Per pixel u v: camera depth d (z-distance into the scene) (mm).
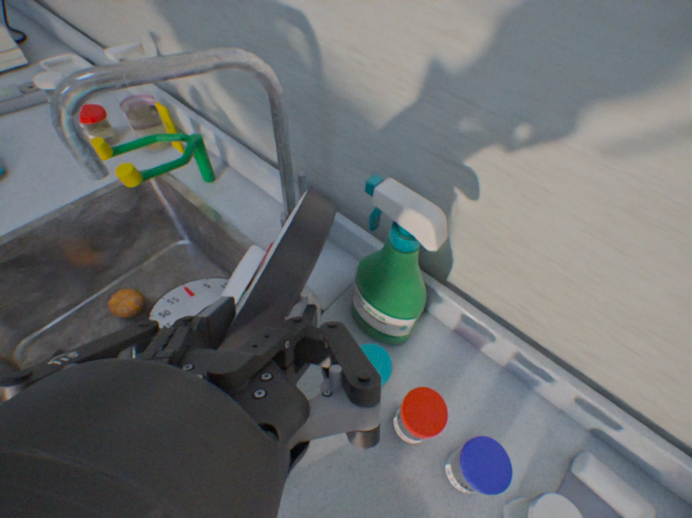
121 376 74
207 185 623
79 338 636
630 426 377
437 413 354
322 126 452
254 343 133
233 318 211
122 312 638
